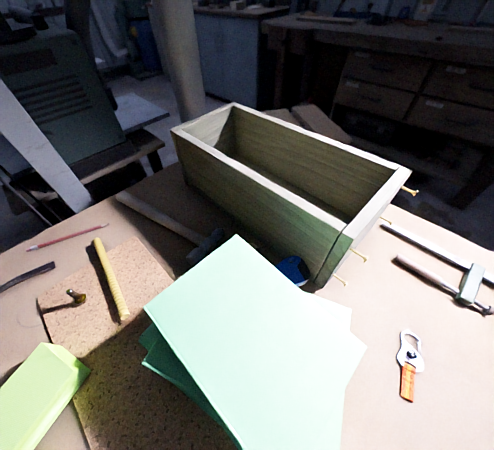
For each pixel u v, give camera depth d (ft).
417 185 5.651
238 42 7.148
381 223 1.619
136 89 11.003
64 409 1.005
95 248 1.519
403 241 1.510
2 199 5.982
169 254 1.522
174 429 0.935
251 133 1.848
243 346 0.843
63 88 1.939
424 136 5.989
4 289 1.363
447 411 0.946
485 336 1.122
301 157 1.608
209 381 0.771
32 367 0.996
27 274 1.423
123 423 0.954
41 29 1.910
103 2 10.543
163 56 10.512
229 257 1.077
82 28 1.984
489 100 3.834
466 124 4.118
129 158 2.681
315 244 1.117
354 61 4.921
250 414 0.723
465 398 0.971
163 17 1.757
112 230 1.684
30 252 1.582
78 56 1.896
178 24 1.783
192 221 1.709
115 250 1.544
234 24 6.892
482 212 4.988
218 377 0.779
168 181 2.040
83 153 2.320
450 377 1.021
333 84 7.112
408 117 4.785
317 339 0.873
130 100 3.336
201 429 0.931
